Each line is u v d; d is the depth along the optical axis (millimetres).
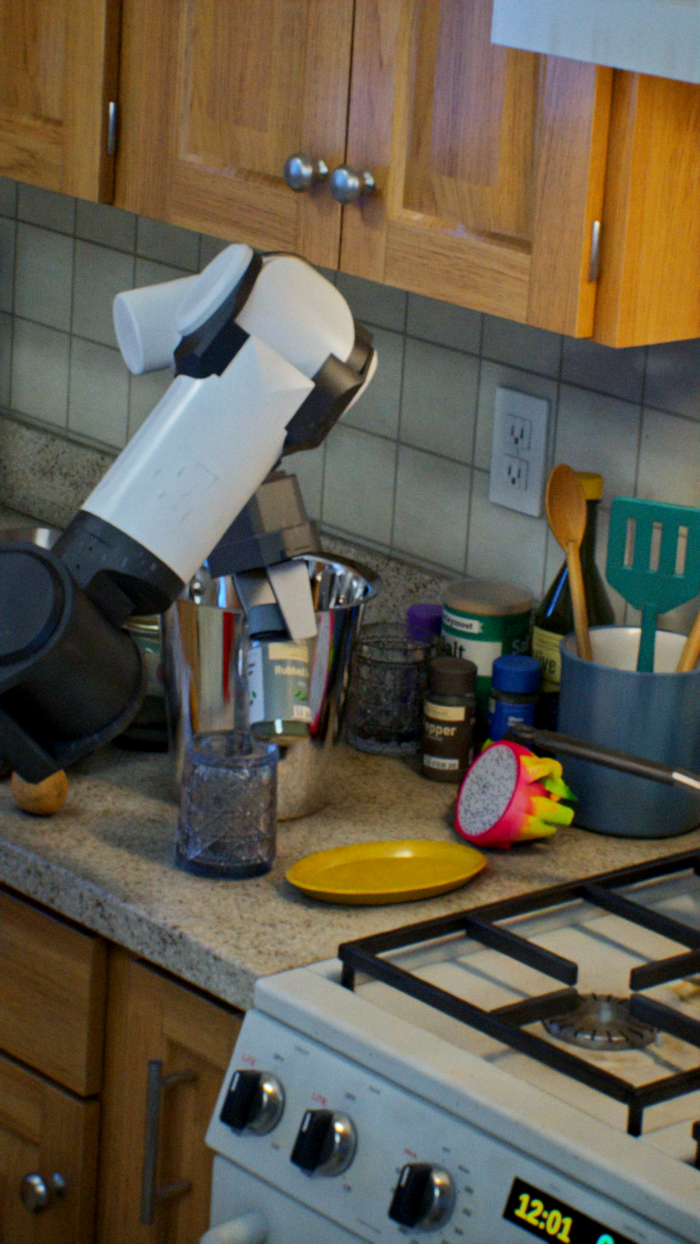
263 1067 2638
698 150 2788
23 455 3908
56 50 3272
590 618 3137
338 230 2986
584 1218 2394
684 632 3175
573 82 2751
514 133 2814
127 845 2929
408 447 3433
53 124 3283
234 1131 2645
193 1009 2800
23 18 3296
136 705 2418
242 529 2694
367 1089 2560
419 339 3402
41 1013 2963
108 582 2382
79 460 3829
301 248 3026
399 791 3099
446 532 3405
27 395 3911
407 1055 2540
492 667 3140
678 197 2786
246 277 2429
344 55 2954
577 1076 2478
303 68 3009
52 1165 2975
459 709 3109
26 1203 2954
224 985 2715
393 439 3449
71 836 2942
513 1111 2459
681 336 2824
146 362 2693
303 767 2996
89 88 3229
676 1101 2527
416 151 2909
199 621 2947
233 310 2408
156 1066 2775
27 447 3900
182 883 2852
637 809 3005
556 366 3262
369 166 2946
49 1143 2975
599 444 3230
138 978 2851
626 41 2501
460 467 3379
